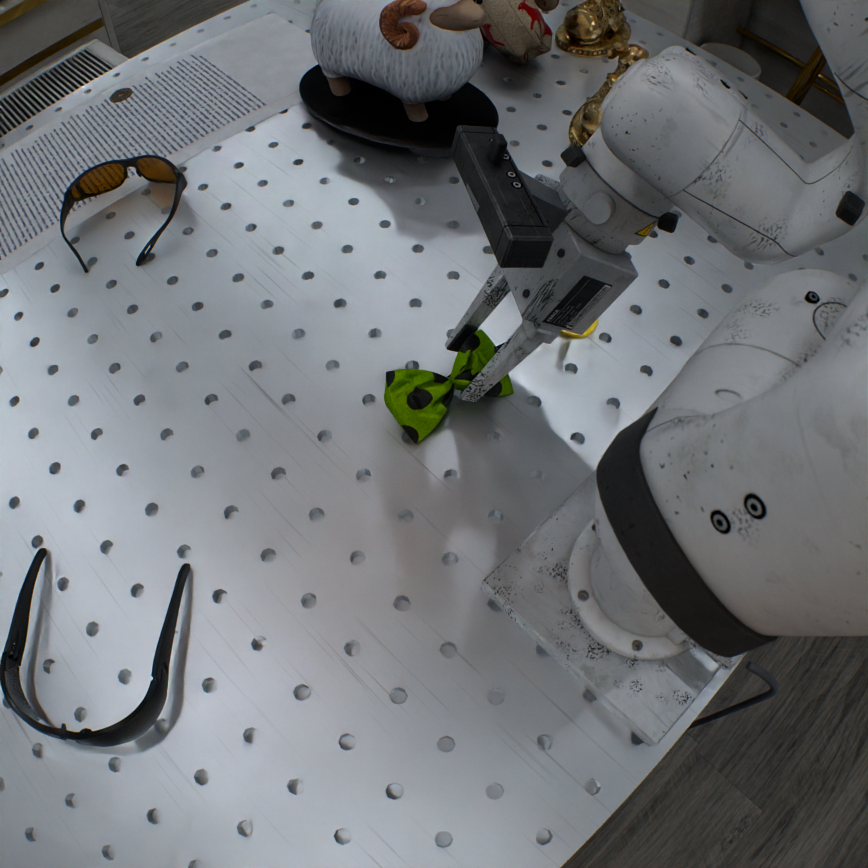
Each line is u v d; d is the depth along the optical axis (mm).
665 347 656
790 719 1142
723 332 279
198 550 561
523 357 559
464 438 610
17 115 1027
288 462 599
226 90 866
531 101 844
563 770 478
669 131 336
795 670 1187
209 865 441
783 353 250
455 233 725
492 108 795
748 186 342
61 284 703
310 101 805
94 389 636
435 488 588
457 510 579
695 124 331
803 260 719
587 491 567
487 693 508
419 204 761
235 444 608
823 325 255
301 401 628
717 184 347
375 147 795
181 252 718
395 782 476
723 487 199
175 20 2306
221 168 783
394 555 560
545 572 535
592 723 495
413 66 694
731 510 199
